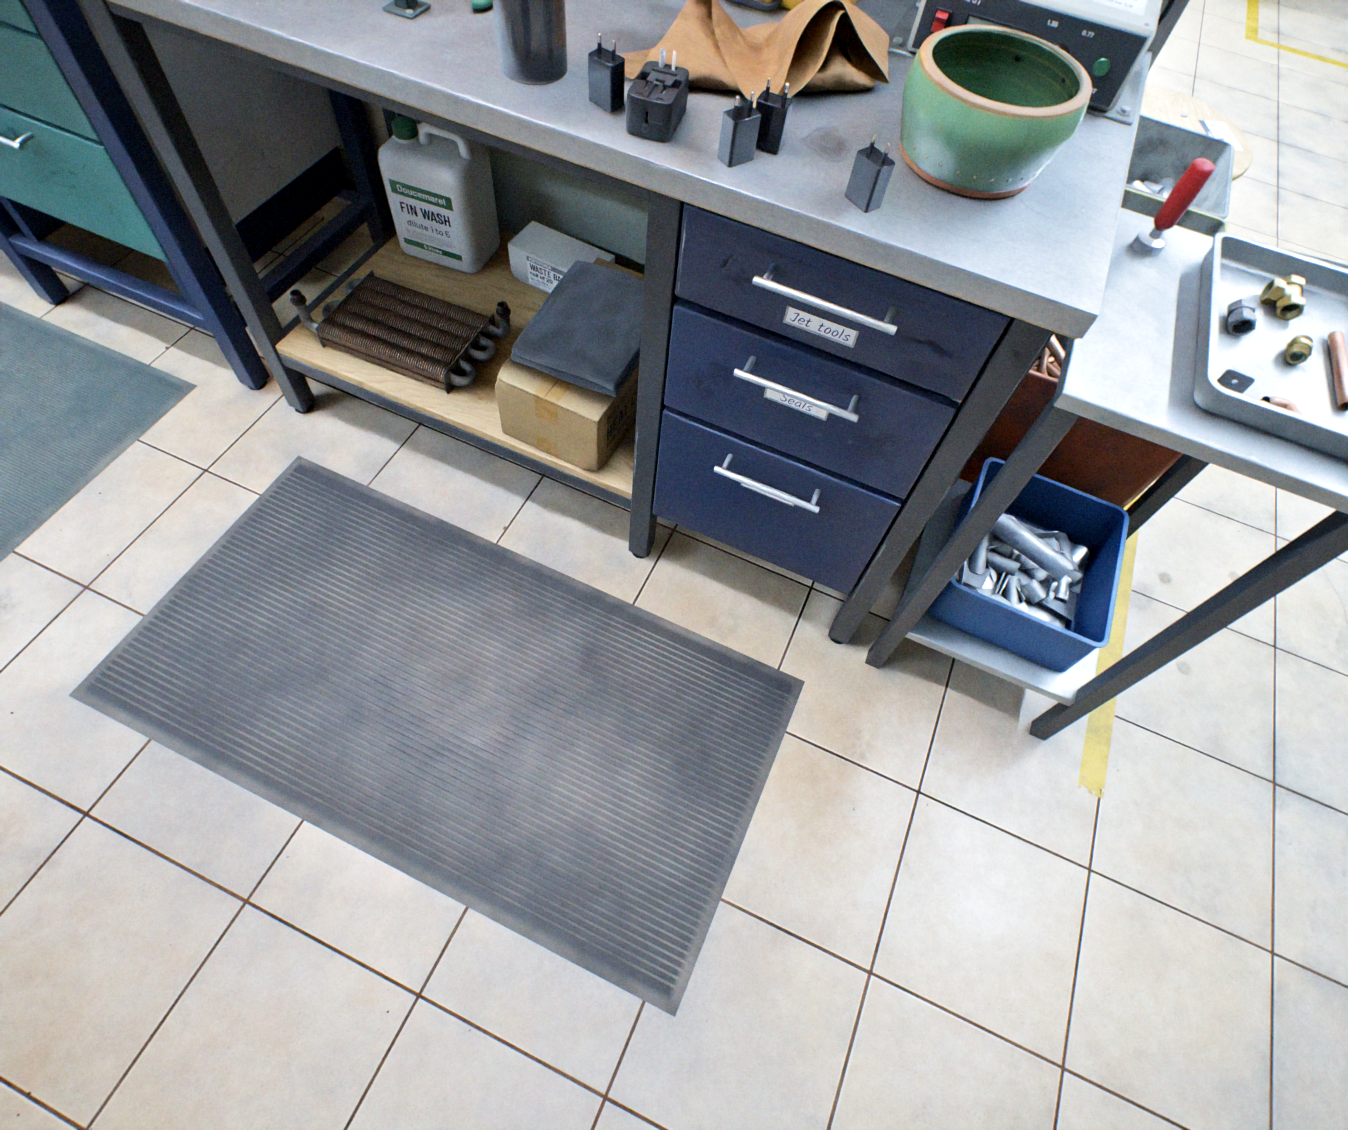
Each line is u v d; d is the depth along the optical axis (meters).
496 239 1.642
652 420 1.167
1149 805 1.347
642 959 1.154
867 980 1.168
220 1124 1.015
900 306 0.833
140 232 1.358
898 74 0.923
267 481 1.545
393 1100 1.043
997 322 0.800
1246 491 1.756
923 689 1.427
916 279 0.766
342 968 1.118
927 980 1.174
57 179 1.335
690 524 1.341
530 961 1.143
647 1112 1.059
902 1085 1.100
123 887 1.149
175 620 1.370
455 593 1.445
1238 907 1.269
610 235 1.647
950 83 0.729
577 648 1.407
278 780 1.244
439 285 1.597
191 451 1.567
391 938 1.143
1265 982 1.213
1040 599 1.313
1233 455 0.790
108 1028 1.059
